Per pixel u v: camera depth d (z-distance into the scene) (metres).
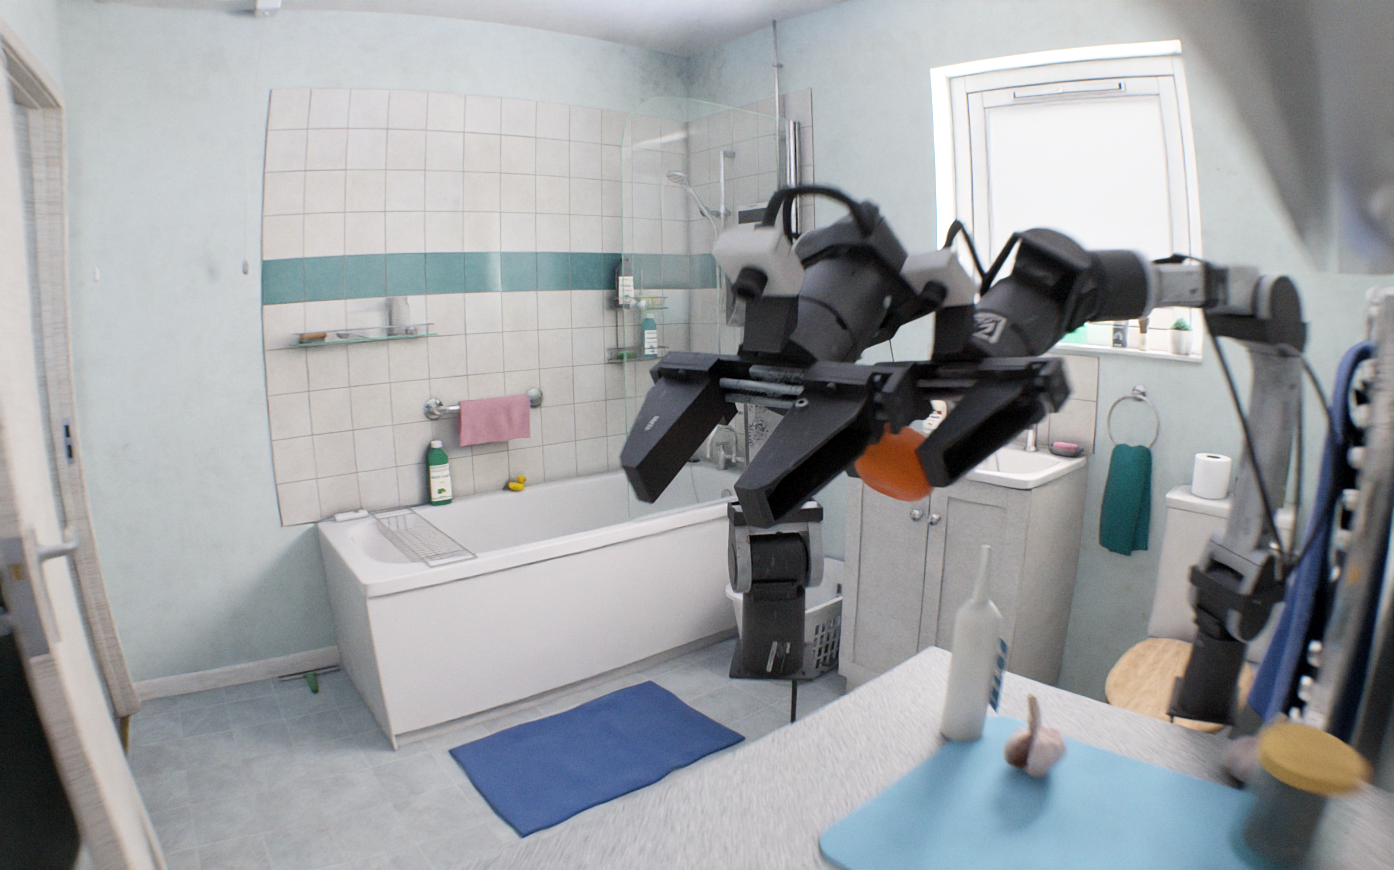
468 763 1.907
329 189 2.244
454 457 2.695
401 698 1.939
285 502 2.295
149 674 1.970
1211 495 1.539
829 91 2.523
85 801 0.640
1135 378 1.819
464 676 2.065
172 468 2.014
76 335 1.721
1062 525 1.883
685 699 2.328
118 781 0.881
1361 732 0.660
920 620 2.003
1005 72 2.080
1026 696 0.686
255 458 2.215
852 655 2.216
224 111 1.936
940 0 2.081
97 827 0.649
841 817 0.527
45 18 1.434
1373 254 0.284
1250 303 0.497
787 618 0.753
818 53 2.529
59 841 0.925
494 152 2.617
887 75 2.314
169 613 2.028
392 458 2.538
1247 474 0.558
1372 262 0.315
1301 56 0.084
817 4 2.432
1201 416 1.667
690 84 3.112
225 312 2.081
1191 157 1.649
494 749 1.994
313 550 2.384
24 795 0.849
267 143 2.062
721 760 0.616
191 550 2.080
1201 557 0.612
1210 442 1.651
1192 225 1.696
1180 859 0.391
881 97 2.352
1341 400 0.541
